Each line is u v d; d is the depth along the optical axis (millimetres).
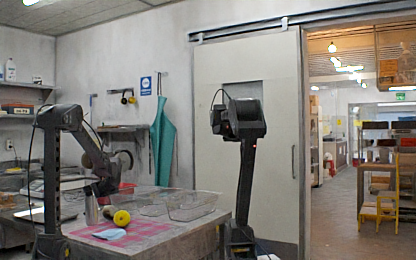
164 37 3403
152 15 3490
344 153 10479
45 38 4250
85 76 4051
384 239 3672
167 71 3381
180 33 3298
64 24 3910
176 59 3323
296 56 2648
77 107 976
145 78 3532
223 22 3045
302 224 2619
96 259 1279
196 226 1495
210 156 3066
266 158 2784
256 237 2828
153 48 3479
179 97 3303
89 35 4020
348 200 5853
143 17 3556
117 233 1362
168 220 1602
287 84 2688
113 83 3789
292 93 2667
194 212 1759
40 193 2083
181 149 3291
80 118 996
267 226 2777
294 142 2660
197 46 3139
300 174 2631
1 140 3749
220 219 1672
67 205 1925
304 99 2662
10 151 3843
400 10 2277
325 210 5183
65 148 4260
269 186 2770
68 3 3257
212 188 3055
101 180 1420
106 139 3815
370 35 4995
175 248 1458
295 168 2655
